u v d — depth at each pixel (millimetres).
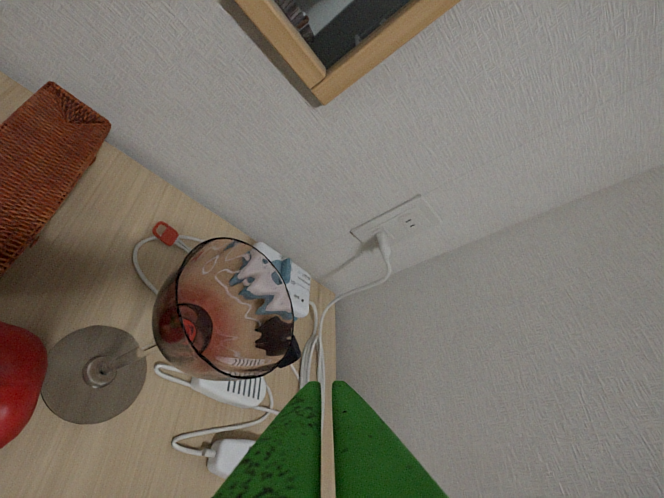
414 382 485
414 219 487
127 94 354
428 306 532
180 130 386
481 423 407
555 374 385
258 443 71
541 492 344
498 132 388
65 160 287
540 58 325
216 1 290
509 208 483
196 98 357
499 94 353
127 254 350
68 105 309
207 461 331
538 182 445
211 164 423
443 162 420
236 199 470
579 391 364
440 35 310
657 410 321
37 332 267
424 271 570
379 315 584
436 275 551
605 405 346
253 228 517
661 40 313
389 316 570
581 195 463
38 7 294
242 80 342
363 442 70
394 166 425
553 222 473
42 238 295
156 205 401
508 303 457
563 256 442
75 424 263
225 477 328
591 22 302
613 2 290
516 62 328
